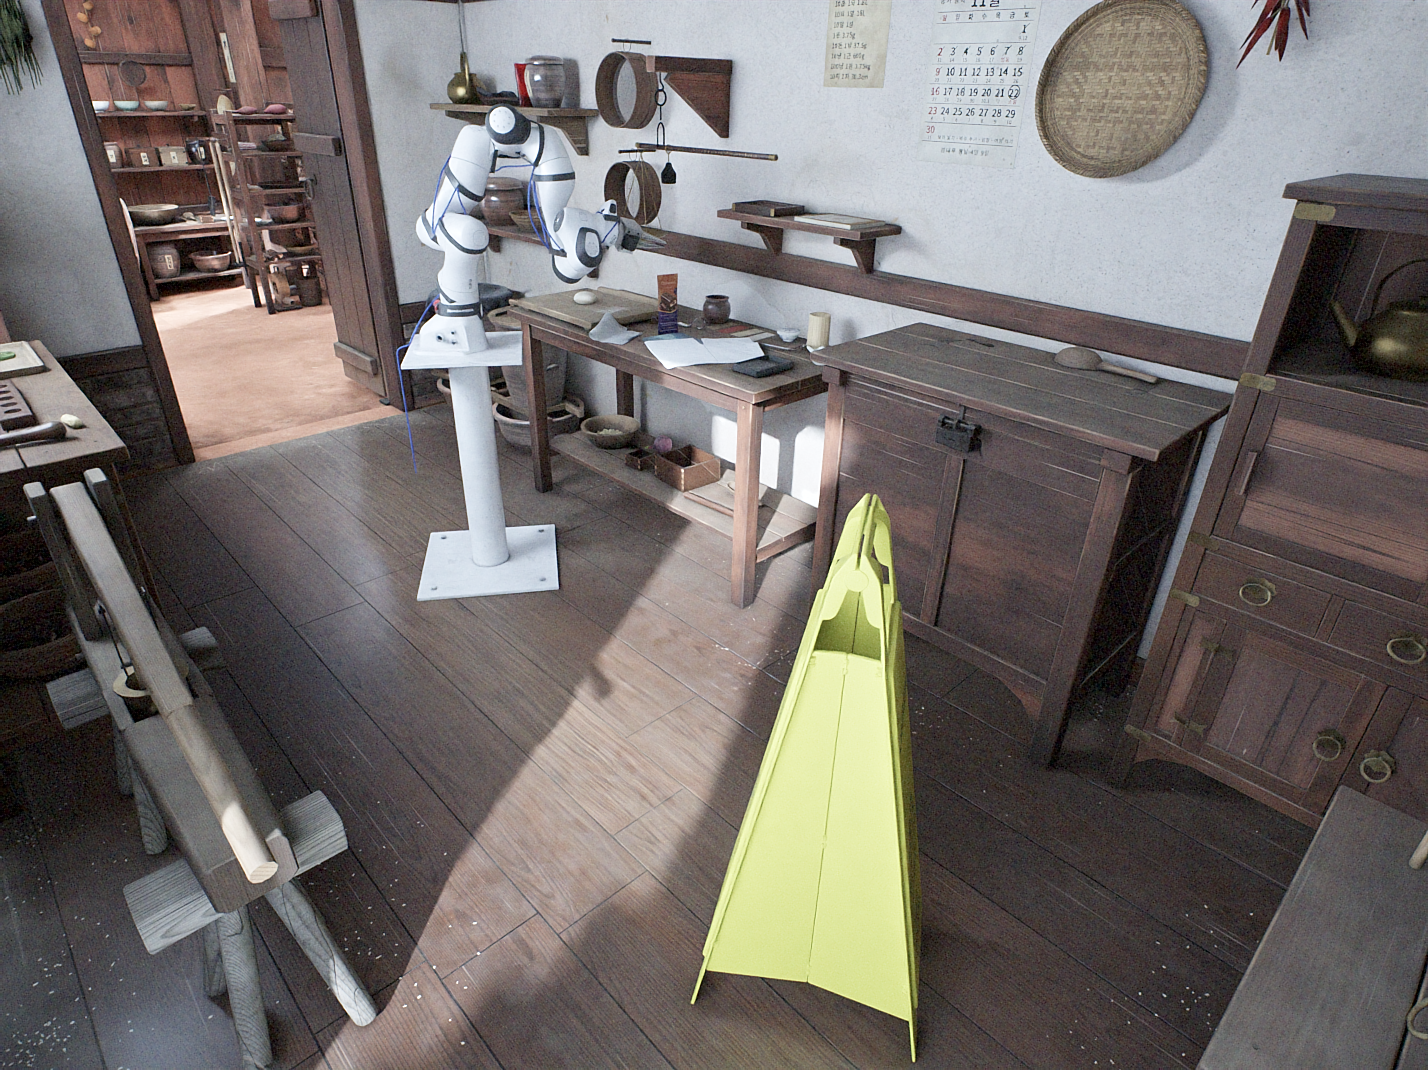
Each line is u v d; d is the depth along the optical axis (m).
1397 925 0.948
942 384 1.921
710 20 2.715
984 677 2.375
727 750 2.092
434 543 2.974
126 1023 1.450
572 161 3.464
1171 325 1.999
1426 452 1.376
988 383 1.935
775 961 1.434
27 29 2.694
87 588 2.109
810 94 2.529
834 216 2.499
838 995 1.528
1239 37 1.727
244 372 4.711
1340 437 1.458
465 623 2.560
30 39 2.721
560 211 2.357
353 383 4.573
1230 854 1.830
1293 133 1.712
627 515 3.228
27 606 2.071
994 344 2.241
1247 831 1.889
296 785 1.956
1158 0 1.758
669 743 2.110
